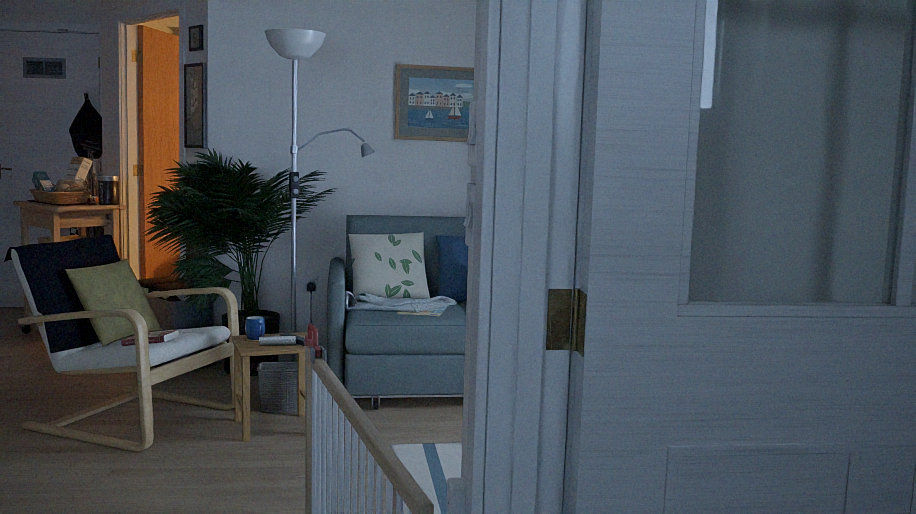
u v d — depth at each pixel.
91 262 3.784
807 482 1.029
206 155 4.395
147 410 3.269
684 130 0.953
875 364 1.018
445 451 3.414
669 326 0.982
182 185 4.260
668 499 1.006
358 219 4.501
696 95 0.951
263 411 3.844
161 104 5.611
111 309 3.622
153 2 4.893
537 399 1.006
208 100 4.520
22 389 4.046
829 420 1.021
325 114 4.620
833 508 1.038
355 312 4.052
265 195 4.268
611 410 0.988
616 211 0.956
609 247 0.961
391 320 3.906
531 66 0.952
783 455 1.020
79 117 5.781
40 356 4.671
